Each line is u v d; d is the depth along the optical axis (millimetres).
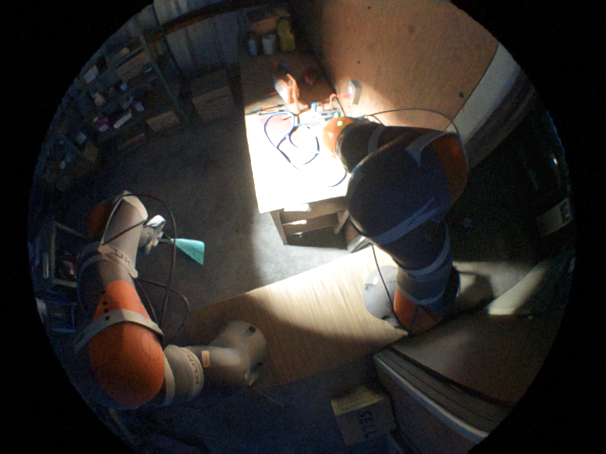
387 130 384
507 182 2068
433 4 214
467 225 1867
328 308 937
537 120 1347
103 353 152
